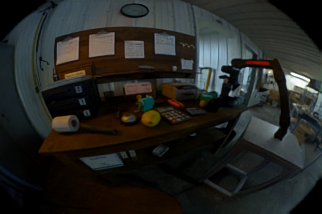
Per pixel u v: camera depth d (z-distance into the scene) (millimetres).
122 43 635
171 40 740
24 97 448
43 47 307
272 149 207
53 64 489
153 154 643
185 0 336
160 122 440
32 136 550
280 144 212
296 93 1531
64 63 523
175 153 648
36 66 386
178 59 910
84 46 517
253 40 1003
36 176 309
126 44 652
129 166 536
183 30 723
